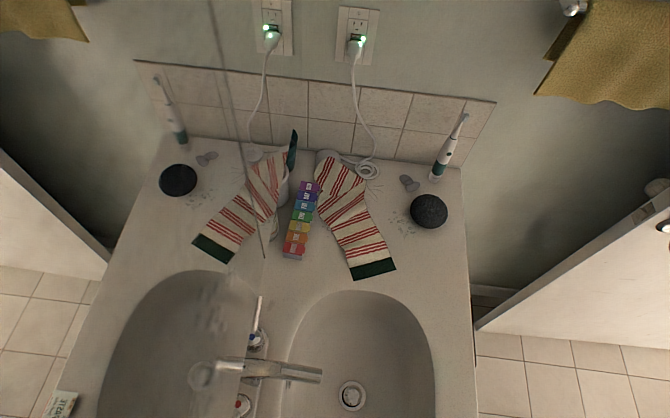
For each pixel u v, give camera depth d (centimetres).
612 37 58.4
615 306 123.0
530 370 154.2
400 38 70.5
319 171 92.6
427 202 87.4
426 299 80.5
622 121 80.7
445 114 83.8
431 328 77.5
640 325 136.8
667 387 153.6
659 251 90.2
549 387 151.3
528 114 82.0
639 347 160.9
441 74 76.1
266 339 73.1
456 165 97.8
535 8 63.0
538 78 74.2
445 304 80.1
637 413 148.2
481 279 157.8
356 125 89.9
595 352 159.0
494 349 157.7
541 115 81.8
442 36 69.1
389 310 85.1
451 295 81.1
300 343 82.7
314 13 68.2
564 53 61.0
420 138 91.1
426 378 76.7
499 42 68.8
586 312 129.9
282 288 80.2
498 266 145.8
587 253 96.5
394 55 73.7
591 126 82.8
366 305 86.5
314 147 98.3
